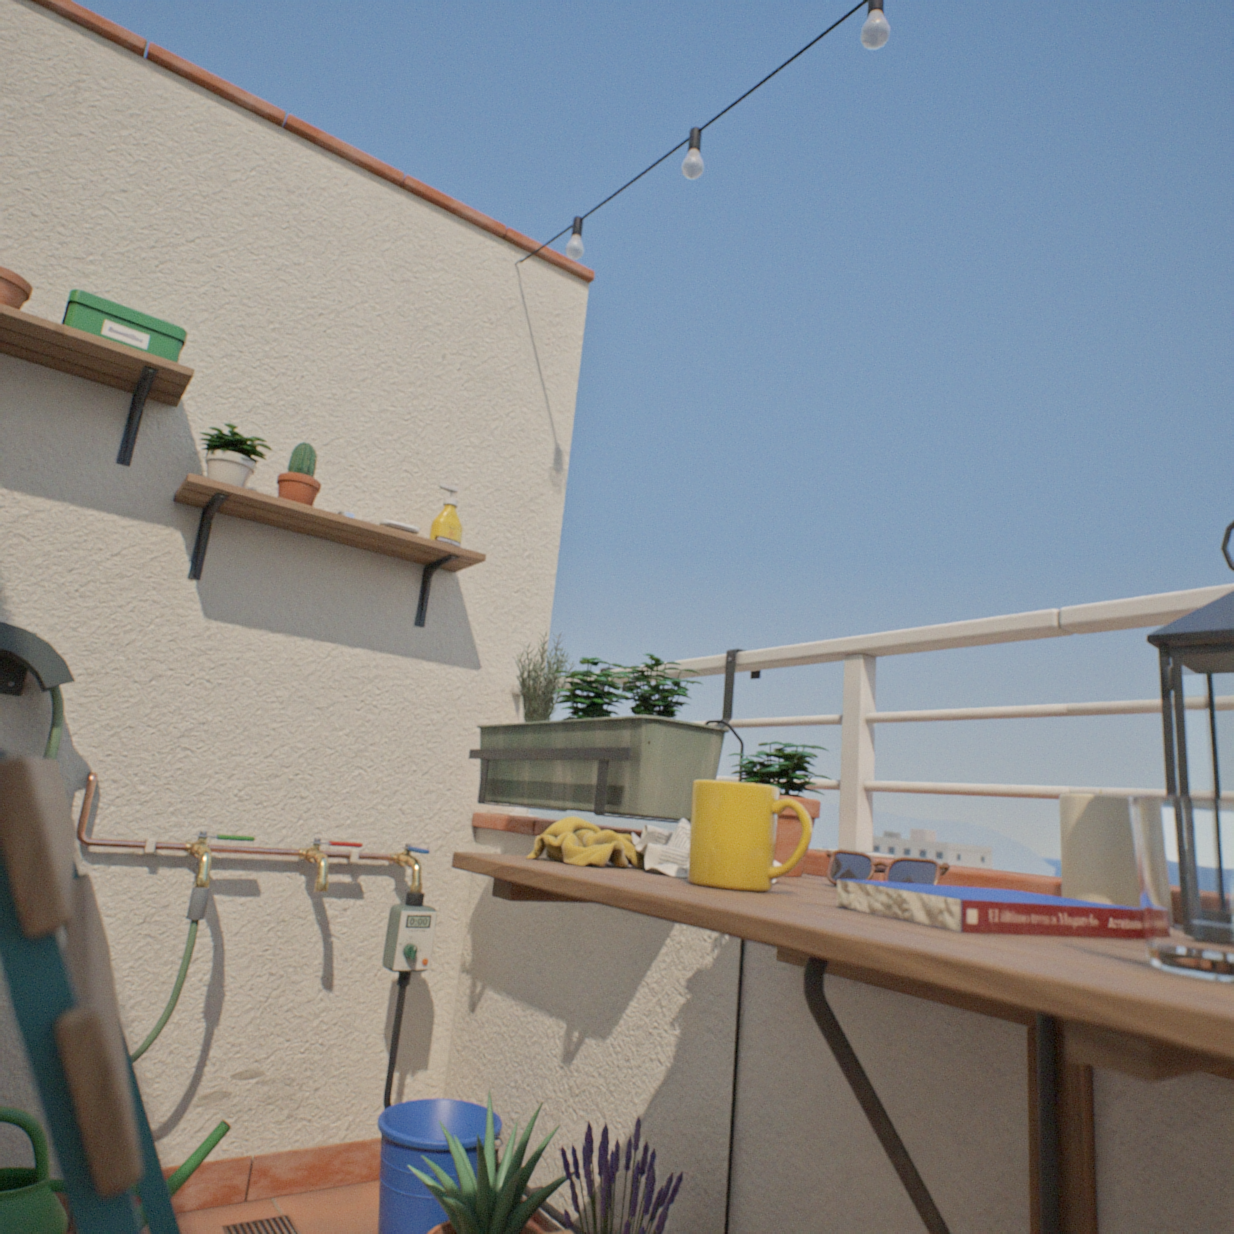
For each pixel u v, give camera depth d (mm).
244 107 1981
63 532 1659
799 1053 1181
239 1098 1704
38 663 1499
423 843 1994
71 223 1740
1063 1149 870
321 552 1946
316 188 2057
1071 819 812
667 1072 1380
